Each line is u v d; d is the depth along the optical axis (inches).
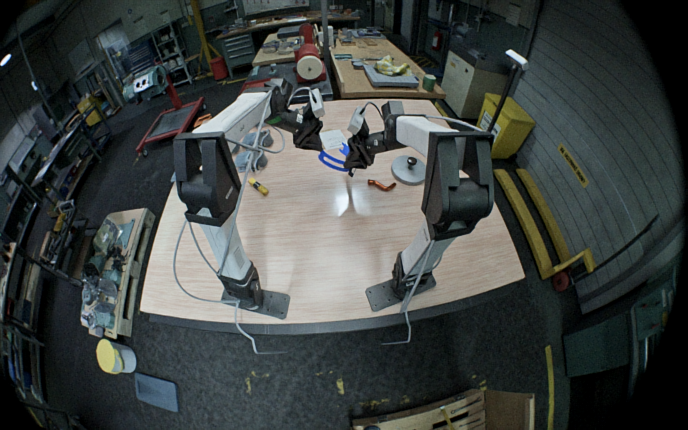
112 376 37.12
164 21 106.55
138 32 104.80
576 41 26.10
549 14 31.95
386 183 31.52
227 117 13.51
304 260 25.77
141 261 62.11
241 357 46.94
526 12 44.06
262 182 32.97
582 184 42.81
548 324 40.64
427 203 12.10
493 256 23.83
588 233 40.42
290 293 23.61
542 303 45.20
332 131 38.62
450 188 10.43
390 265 24.74
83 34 76.04
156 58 122.45
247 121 15.29
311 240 27.19
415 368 43.10
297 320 21.86
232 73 138.30
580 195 44.27
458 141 11.10
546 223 58.63
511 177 74.91
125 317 49.88
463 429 27.10
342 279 24.23
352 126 20.19
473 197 10.25
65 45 70.74
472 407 30.21
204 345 48.27
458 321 48.35
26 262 58.03
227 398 40.03
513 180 73.95
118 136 120.04
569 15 22.59
